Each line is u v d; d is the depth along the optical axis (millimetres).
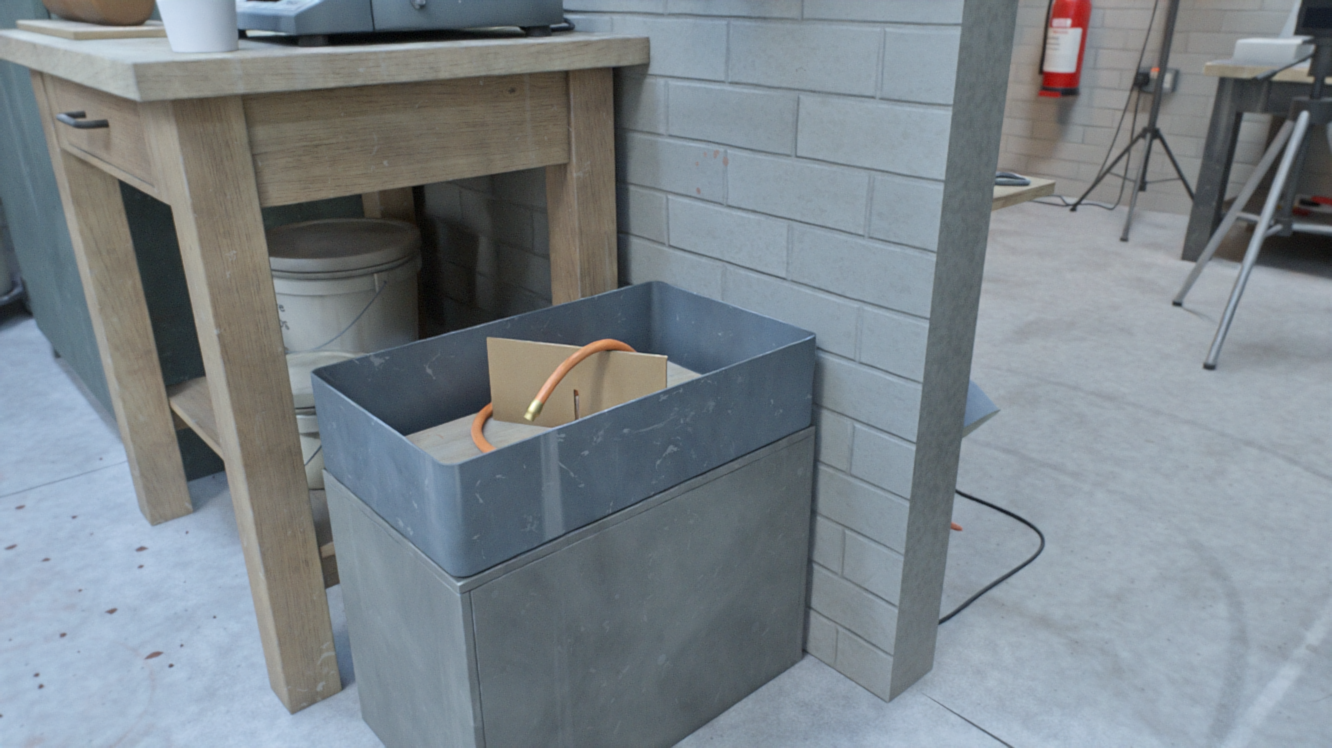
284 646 1182
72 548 1580
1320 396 2134
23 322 2618
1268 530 1620
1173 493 1736
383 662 1087
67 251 1747
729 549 1129
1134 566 1522
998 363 2321
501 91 1172
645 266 1377
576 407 1172
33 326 2588
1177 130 3679
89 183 1431
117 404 1572
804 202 1122
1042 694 1252
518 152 1213
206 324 1034
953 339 1080
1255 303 2739
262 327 1050
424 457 849
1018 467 1829
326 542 1190
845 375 1144
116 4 1191
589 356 1067
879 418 1122
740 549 1143
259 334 1050
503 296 1702
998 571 1510
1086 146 3955
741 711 1224
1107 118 3863
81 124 1126
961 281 1055
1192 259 3126
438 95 1118
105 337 1506
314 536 1166
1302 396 2134
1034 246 3325
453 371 1151
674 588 1080
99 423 2023
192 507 1677
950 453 1153
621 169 1361
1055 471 1814
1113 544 1581
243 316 1033
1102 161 3922
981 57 956
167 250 1646
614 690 1061
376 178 1097
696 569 1097
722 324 1251
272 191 1023
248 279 1025
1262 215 2244
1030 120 4105
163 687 1269
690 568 1089
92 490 1758
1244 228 3549
